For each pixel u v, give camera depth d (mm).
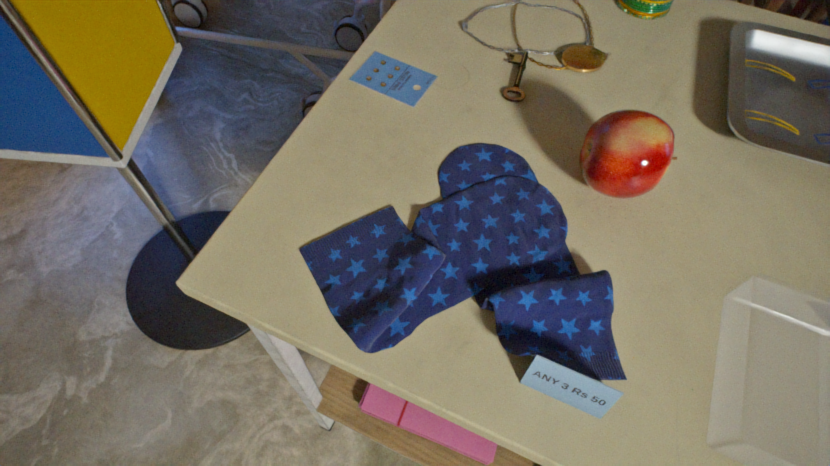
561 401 337
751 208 426
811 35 519
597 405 325
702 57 531
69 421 1040
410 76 504
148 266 1212
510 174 438
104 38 574
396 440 810
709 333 365
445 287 378
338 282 379
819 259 401
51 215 1309
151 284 1183
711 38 548
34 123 574
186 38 1698
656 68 520
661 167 373
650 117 376
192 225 1278
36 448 1012
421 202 423
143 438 1025
